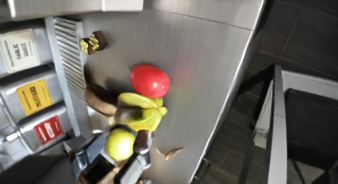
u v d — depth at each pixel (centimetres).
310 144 75.8
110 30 27.9
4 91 34.5
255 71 101.4
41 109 46.0
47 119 48.3
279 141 34.9
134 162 10.2
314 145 74.7
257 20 15.5
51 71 44.7
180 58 22.1
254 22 15.3
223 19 16.9
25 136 43.2
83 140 62.3
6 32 30.5
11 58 33.4
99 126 45.5
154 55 24.5
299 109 73.4
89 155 12.7
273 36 87.3
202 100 22.9
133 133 38.1
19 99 38.6
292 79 78.4
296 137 79.2
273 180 26.2
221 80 20.0
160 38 22.6
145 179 45.8
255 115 113.3
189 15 18.8
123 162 49.9
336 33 68.1
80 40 33.2
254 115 113.8
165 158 34.7
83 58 35.7
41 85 42.7
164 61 23.9
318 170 99.3
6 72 33.5
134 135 38.2
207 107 22.9
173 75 24.0
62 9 12.2
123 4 17.3
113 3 16.2
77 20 31.8
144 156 11.5
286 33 82.8
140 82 21.3
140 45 25.3
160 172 38.7
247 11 15.2
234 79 19.1
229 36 17.3
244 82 108.6
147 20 22.6
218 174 160.9
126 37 26.4
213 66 19.8
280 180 26.0
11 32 31.2
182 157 31.1
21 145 62.3
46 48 40.1
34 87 41.1
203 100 22.8
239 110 119.2
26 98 40.2
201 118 24.3
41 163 5.1
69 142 60.0
